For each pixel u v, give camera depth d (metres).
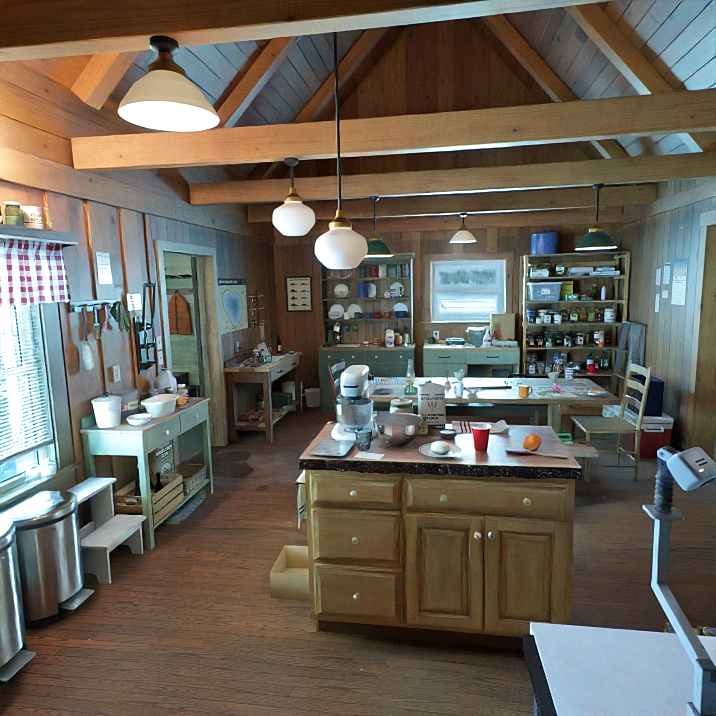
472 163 6.695
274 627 2.639
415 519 2.337
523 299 6.470
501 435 2.670
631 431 4.322
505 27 5.600
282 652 2.462
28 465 4.263
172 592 2.965
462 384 4.326
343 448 2.464
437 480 2.304
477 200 5.807
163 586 3.027
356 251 2.471
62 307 3.251
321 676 2.309
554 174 4.302
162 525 3.791
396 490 2.335
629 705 1.215
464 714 2.096
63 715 2.155
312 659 2.412
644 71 4.177
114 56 3.265
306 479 2.414
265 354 6.477
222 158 3.161
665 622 2.626
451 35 6.521
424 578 2.377
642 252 5.879
